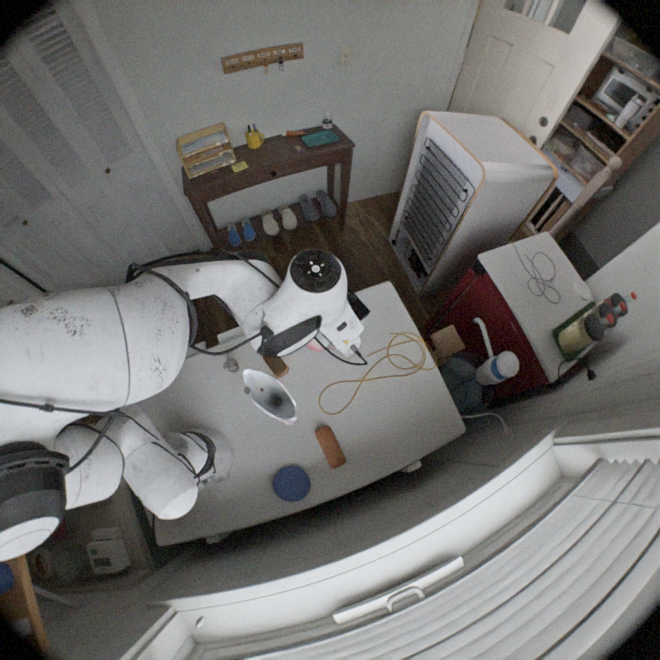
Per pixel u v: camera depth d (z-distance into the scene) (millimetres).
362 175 1975
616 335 879
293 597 368
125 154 1101
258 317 386
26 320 118
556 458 449
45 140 769
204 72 897
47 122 711
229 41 805
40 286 1409
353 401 785
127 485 686
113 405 182
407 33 967
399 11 842
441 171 1183
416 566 389
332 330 495
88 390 152
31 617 206
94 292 173
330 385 799
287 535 718
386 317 880
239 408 777
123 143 1035
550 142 1695
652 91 812
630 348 607
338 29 893
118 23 539
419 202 1468
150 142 1082
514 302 904
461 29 960
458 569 358
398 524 517
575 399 604
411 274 1919
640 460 249
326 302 381
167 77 839
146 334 194
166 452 410
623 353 621
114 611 335
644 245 671
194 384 801
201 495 676
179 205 1547
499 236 1338
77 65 599
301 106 1278
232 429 753
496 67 1020
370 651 198
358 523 627
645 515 165
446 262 1469
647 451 237
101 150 994
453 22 917
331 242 2049
